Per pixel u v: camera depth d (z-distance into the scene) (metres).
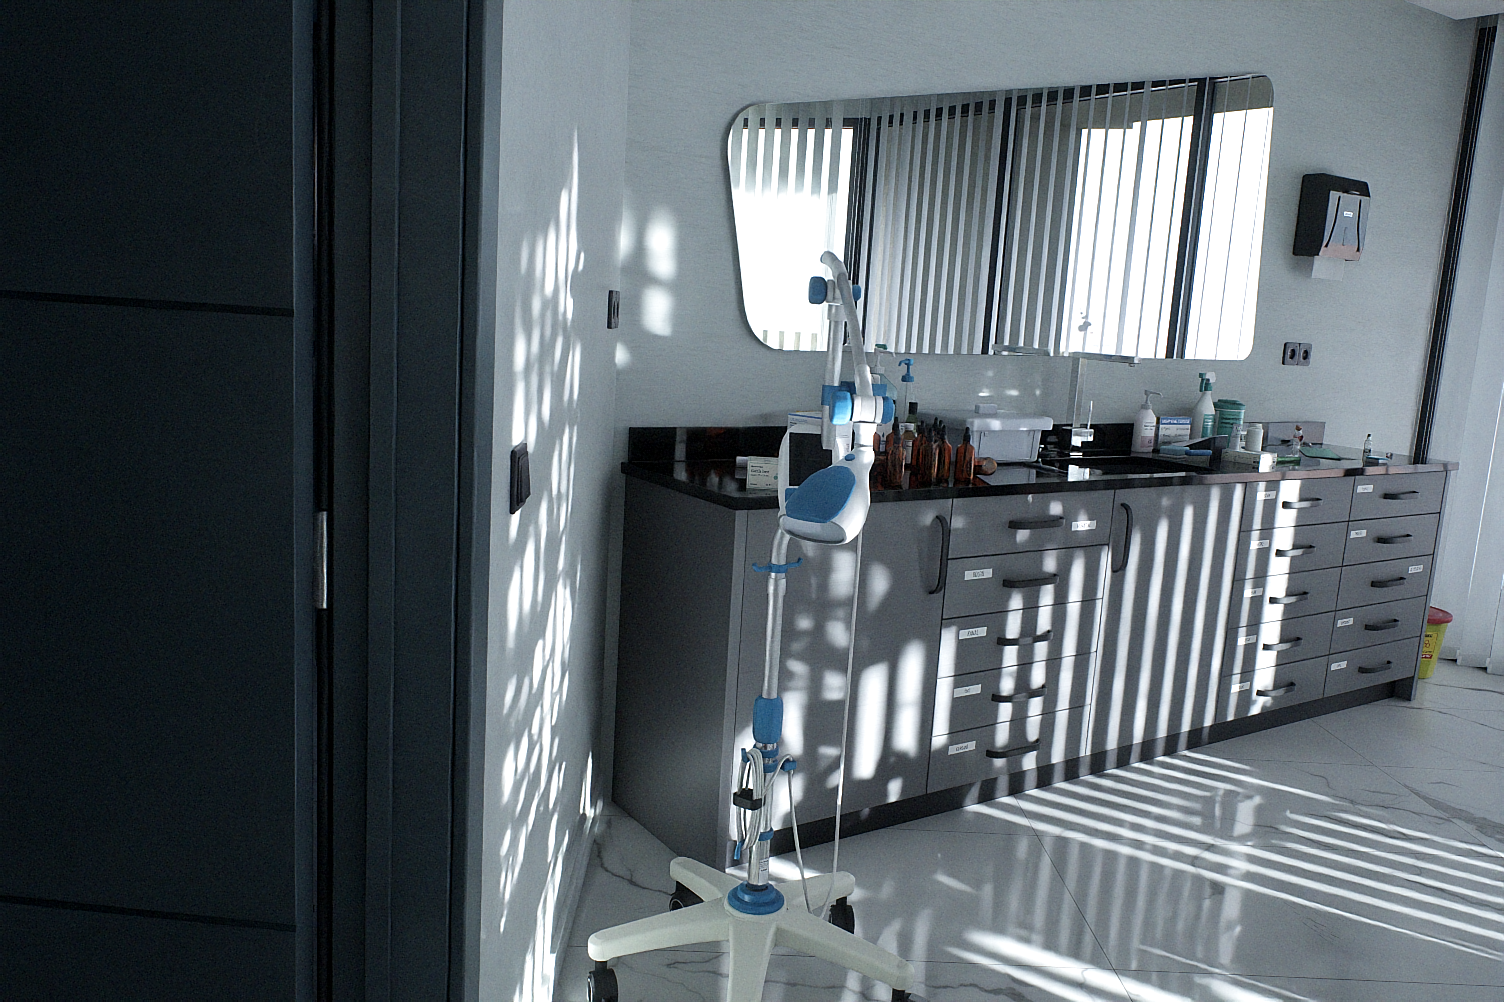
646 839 2.814
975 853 2.848
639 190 2.764
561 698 2.114
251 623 1.148
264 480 1.124
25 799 1.199
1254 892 2.739
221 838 1.188
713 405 2.980
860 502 1.623
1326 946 2.516
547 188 1.632
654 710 2.795
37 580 1.159
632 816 2.912
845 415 1.690
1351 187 4.192
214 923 1.203
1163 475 3.243
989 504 2.883
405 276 1.132
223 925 1.204
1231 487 3.430
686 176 2.827
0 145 1.093
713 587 2.551
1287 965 2.430
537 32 1.484
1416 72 4.486
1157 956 2.434
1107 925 2.546
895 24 3.093
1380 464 3.893
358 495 1.166
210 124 1.074
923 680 2.860
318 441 1.155
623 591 2.902
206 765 1.176
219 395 1.114
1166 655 3.393
